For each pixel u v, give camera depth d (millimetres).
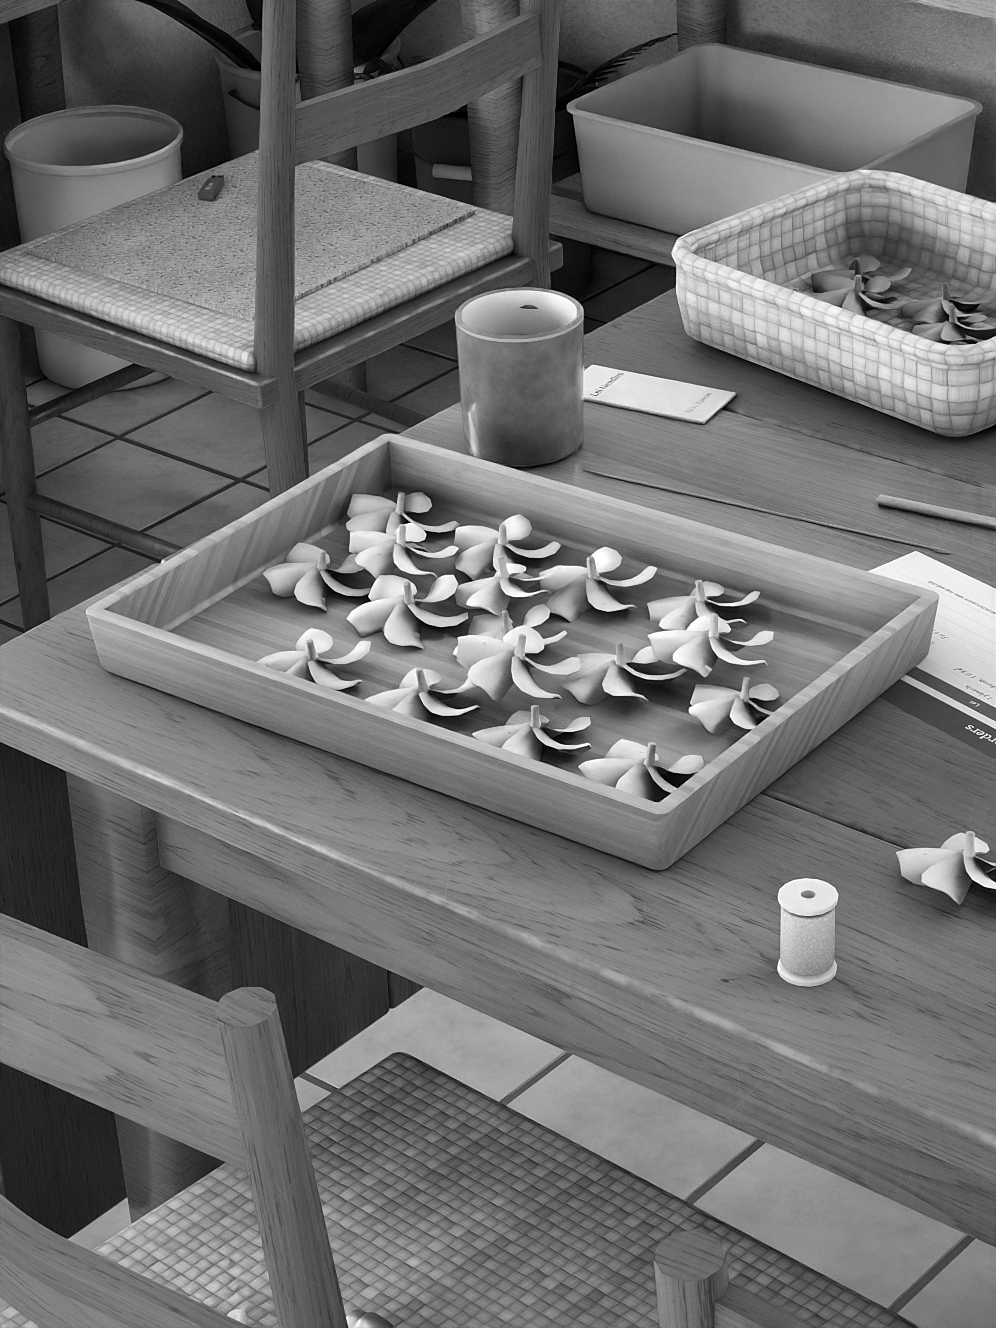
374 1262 1855
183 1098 1356
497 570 1921
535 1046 2795
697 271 2180
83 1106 2087
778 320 2143
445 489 2008
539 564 1939
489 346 2031
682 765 1724
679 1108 2711
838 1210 2587
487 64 3032
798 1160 2644
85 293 3129
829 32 4001
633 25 4199
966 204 2260
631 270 4303
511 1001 1739
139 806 1873
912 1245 2546
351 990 2279
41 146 4038
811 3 4000
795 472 2052
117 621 1828
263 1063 1307
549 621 1877
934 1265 2525
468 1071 2767
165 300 3106
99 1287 1496
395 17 4148
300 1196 1350
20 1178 2059
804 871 1650
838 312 2097
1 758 1932
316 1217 1363
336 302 3086
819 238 2311
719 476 2051
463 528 1955
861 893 1631
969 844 1626
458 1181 1916
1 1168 2042
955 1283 2504
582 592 1889
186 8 4275
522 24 3063
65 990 1373
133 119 4048
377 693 1812
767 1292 1819
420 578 1929
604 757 1741
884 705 1793
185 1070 1346
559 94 4244
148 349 3067
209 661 1792
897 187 2303
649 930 1609
